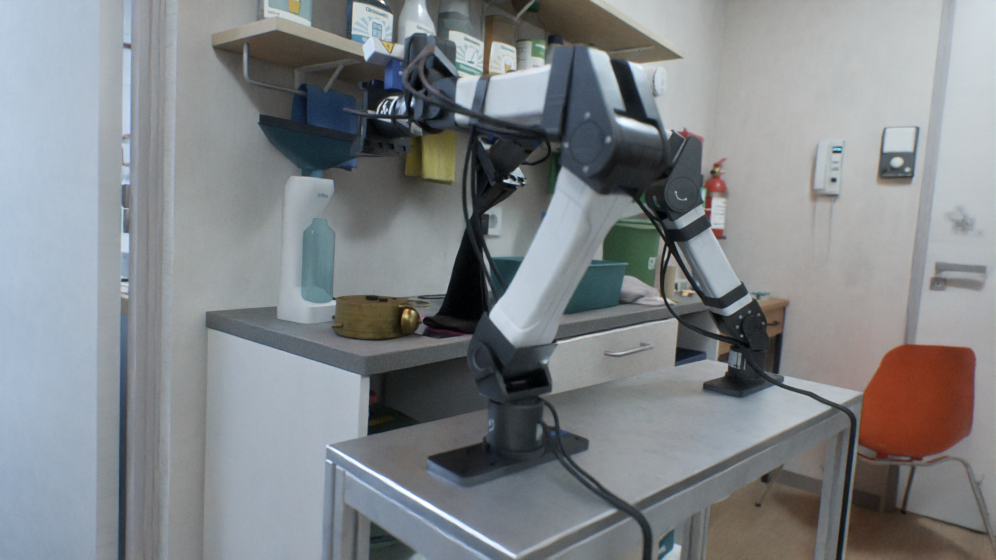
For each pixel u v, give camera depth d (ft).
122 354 4.697
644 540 1.909
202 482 3.912
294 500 3.271
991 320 8.060
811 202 9.102
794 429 2.972
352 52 3.631
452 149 4.846
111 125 3.704
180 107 3.580
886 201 8.520
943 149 8.322
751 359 3.507
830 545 3.738
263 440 3.442
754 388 3.533
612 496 2.013
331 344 3.077
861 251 8.723
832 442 3.717
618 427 2.773
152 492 3.827
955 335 8.299
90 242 3.778
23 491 4.778
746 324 3.547
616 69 2.051
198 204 3.716
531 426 2.248
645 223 6.534
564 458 2.363
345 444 2.369
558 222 2.056
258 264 4.057
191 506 3.872
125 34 12.290
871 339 8.678
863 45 8.636
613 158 1.829
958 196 8.237
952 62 8.235
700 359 6.508
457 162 5.415
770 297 9.495
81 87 3.796
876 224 8.601
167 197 3.651
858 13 8.663
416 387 4.751
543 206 6.488
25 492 4.747
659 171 2.009
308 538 3.202
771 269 9.474
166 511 3.780
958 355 6.816
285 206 3.656
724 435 2.753
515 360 2.212
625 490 2.107
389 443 2.407
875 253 8.619
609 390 3.399
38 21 4.251
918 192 8.291
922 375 6.855
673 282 6.183
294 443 3.256
